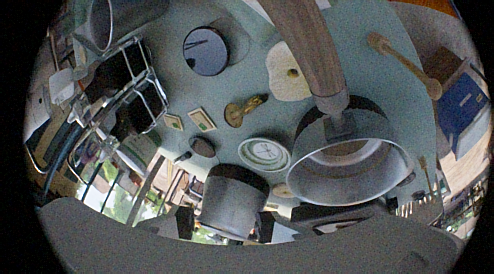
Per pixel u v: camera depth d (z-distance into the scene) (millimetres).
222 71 173
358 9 89
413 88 117
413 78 109
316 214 345
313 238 53
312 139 146
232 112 218
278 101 203
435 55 348
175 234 68
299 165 232
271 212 95
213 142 311
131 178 5305
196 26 144
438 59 327
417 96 120
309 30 51
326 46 56
